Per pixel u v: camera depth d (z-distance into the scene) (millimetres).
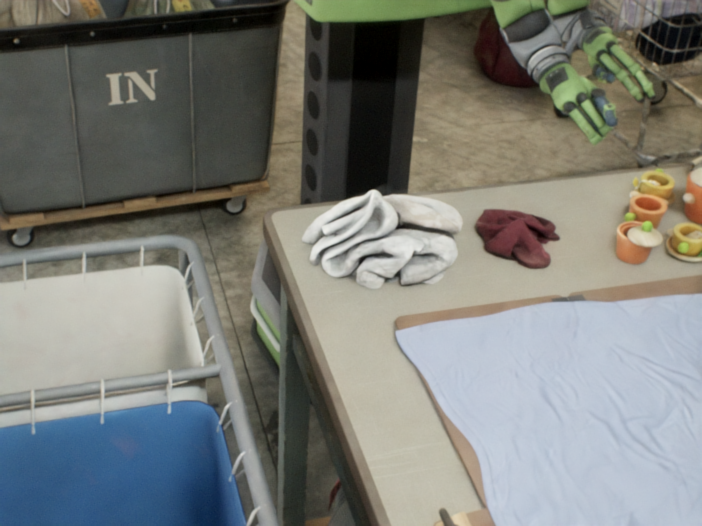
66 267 2930
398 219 1573
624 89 3982
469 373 1344
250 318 2788
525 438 1256
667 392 1332
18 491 1392
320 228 1546
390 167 2526
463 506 1179
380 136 2461
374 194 1495
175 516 1500
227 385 1352
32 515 1425
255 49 2779
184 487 1469
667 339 1417
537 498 1181
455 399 1303
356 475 1228
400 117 2456
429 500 1183
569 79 1593
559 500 1180
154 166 2911
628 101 3904
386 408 1299
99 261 2960
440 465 1227
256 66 2812
